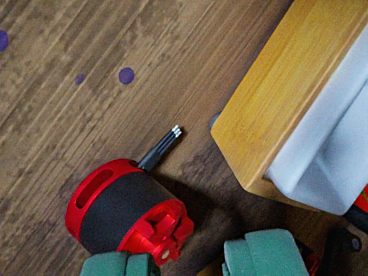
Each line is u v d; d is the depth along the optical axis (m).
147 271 0.079
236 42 0.223
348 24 0.210
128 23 0.169
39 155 0.171
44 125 0.165
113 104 0.185
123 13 0.165
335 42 0.211
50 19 0.146
